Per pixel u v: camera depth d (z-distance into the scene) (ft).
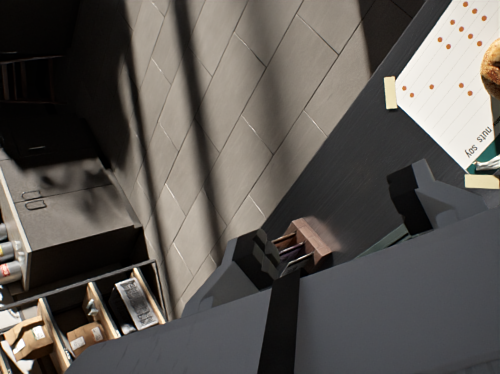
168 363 0.390
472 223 0.313
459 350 0.243
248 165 7.582
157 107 9.479
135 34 9.643
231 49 7.341
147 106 9.798
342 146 2.401
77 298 10.648
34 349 8.509
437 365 0.244
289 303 0.346
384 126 2.180
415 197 0.438
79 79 12.549
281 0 6.314
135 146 10.583
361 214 2.391
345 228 2.493
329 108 6.067
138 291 10.260
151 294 10.227
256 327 0.362
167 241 10.265
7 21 10.568
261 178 7.401
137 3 9.354
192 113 8.535
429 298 0.285
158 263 10.839
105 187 11.078
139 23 9.430
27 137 10.998
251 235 0.549
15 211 9.398
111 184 11.229
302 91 6.369
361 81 5.594
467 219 0.322
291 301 0.347
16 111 13.761
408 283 0.305
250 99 7.228
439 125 1.957
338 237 2.544
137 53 9.722
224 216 8.385
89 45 11.616
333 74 5.901
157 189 10.151
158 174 9.984
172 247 10.139
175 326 0.431
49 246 9.306
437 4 1.845
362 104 2.252
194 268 9.586
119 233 10.622
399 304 0.296
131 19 9.669
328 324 0.320
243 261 0.524
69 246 9.761
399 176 0.465
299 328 0.333
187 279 9.909
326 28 5.828
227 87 7.606
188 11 8.031
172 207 9.787
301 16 6.102
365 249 2.413
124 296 9.989
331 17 5.730
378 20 5.225
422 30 1.926
